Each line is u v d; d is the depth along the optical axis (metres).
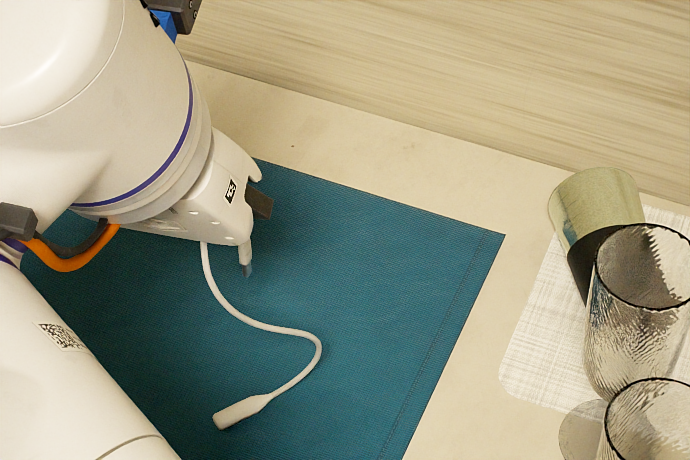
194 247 1.178
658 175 1.214
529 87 1.201
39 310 0.556
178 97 0.649
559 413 1.070
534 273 1.161
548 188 1.224
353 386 1.083
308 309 1.133
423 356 1.101
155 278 1.156
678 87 1.135
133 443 0.507
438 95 1.253
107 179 0.636
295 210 1.204
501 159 1.247
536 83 1.195
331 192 1.217
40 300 0.568
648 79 1.142
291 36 1.274
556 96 1.196
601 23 1.120
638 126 1.183
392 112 1.292
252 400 1.062
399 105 1.282
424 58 1.227
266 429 1.058
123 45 0.568
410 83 1.256
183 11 0.726
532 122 1.229
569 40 1.146
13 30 0.540
